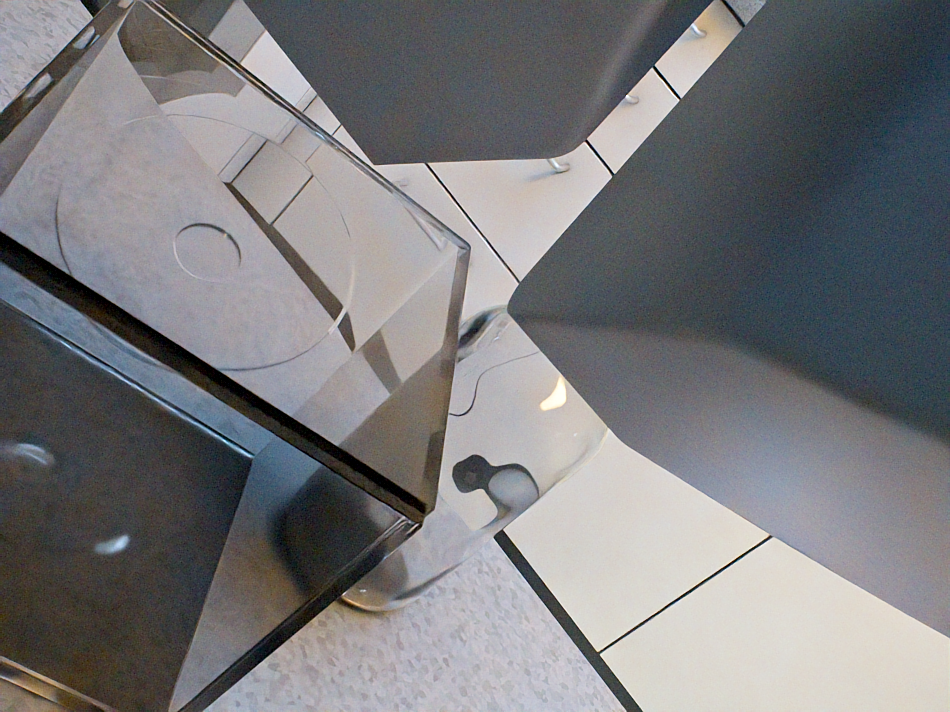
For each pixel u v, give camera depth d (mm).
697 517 1627
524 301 65
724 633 1655
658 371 52
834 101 55
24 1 293
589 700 288
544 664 283
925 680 1549
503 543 1854
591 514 1695
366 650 242
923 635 1535
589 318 55
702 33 1436
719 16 1443
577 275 62
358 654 239
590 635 1748
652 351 50
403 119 51
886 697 1578
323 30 50
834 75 58
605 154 1549
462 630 268
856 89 54
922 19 55
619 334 52
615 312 53
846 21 64
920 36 53
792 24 71
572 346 60
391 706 237
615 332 52
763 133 58
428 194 1673
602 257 61
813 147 52
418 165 1668
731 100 67
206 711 203
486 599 282
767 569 1603
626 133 1530
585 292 58
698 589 1654
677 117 73
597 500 1685
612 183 72
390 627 251
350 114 57
